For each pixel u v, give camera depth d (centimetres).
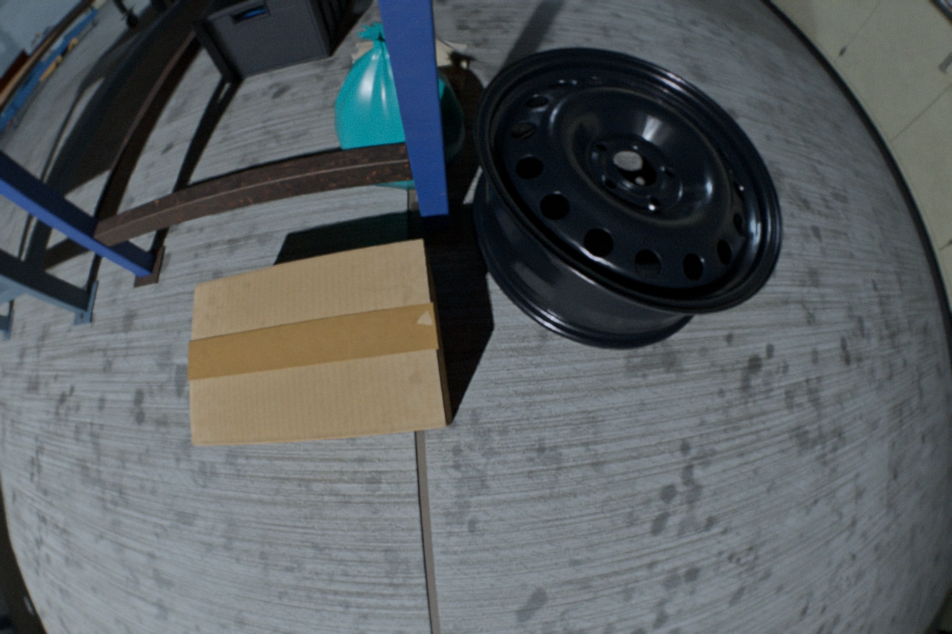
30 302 54.5
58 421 46.8
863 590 33.6
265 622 39.8
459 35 67.8
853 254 54.0
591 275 33.2
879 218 57.6
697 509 43.4
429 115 30.7
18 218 64.4
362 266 36.8
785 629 35.2
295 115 62.0
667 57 67.6
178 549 42.2
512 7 72.0
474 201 54.4
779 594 37.8
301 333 35.1
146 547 41.7
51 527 40.2
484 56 65.3
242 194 38.8
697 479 44.5
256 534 43.5
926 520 34.0
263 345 34.8
